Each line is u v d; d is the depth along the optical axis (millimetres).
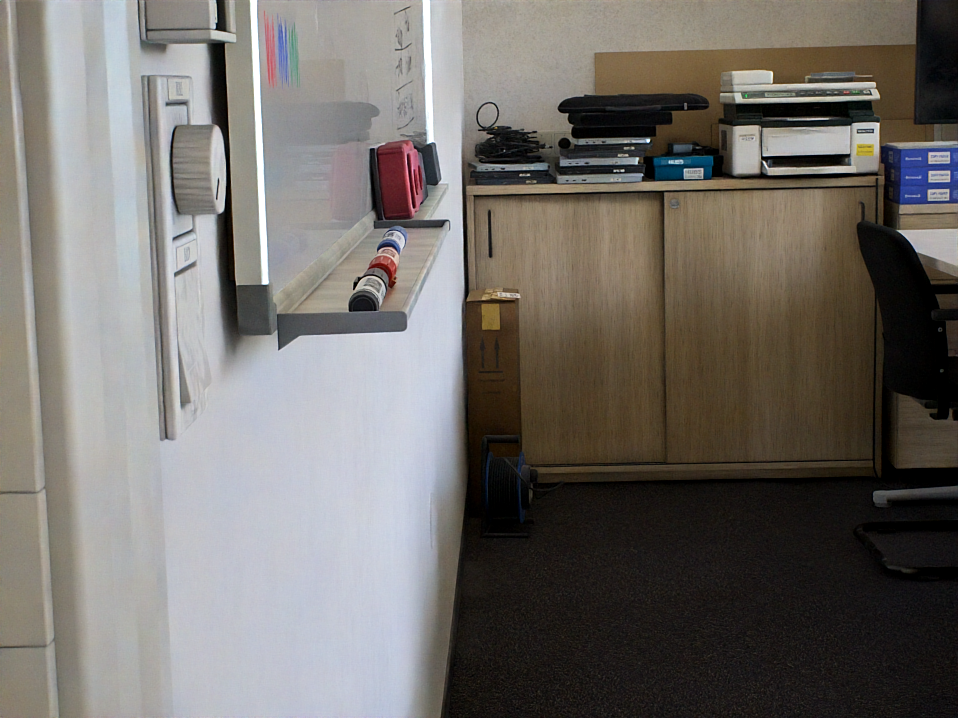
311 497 1331
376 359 1969
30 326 570
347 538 1598
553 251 5306
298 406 1265
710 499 5185
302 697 1252
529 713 3452
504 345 4959
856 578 4328
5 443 574
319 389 1400
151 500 647
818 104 5532
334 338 1523
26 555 579
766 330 5307
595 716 3426
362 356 1793
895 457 5294
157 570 654
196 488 861
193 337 807
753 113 5265
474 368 4973
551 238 5301
